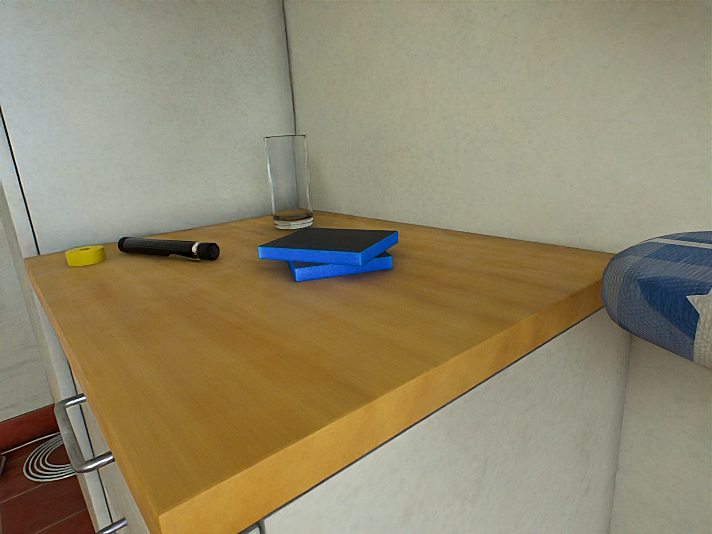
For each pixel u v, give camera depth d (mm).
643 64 412
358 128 730
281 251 465
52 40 605
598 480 482
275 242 490
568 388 389
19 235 621
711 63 376
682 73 392
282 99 832
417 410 260
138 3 660
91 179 662
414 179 661
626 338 459
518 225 548
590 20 437
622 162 444
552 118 487
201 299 405
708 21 371
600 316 406
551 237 519
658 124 414
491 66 528
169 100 710
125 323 361
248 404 238
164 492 181
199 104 740
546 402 366
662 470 482
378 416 239
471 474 311
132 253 602
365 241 467
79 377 308
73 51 621
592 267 423
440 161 617
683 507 474
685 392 448
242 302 391
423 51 597
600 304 401
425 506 282
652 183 429
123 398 252
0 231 1410
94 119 651
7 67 581
